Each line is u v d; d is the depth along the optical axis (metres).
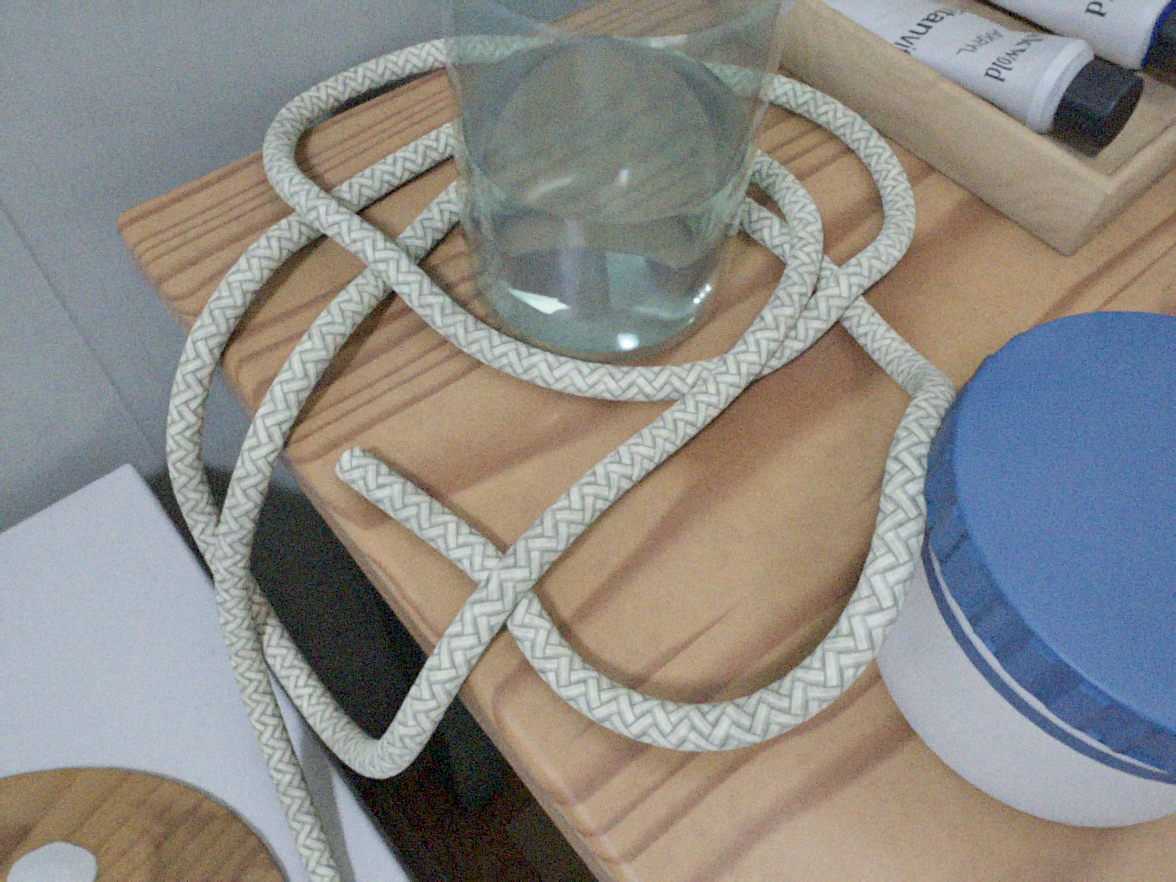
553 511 0.227
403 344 0.280
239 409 0.438
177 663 0.346
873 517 0.256
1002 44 0.335
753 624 0.237
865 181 0.329
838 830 0.211
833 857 0.208
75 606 0.356
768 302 0.272
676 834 0.209
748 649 0.234
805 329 0.274
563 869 0.882
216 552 0.270
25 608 0.354
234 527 0.263
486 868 0.880
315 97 0.330
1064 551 0.173
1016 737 0.190
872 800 0.215
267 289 0.289
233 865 0.306
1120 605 0.167
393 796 0.911
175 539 0.373
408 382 0.273
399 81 0.369
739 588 0.242
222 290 0.271
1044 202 0.308
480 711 0.230
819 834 0.211
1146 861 0.210
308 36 0.329
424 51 0.346
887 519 0.196
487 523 0.249
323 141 0.327
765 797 0.214
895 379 0.262
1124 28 0.343
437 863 0.880
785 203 0.300
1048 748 0.185
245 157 0.321
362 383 0.272
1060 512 0.177
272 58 0.326
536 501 0.253
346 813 0.320
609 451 0.263
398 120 0.335
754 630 0.236
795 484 0.260
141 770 0.325
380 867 0.312
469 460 0.259
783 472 0.262
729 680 0.229
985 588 0.174
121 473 0.388
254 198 0.310
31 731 0.330
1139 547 0.174
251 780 0.325
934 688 0.205
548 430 0.266
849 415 0.274
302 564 0.571
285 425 0.255
